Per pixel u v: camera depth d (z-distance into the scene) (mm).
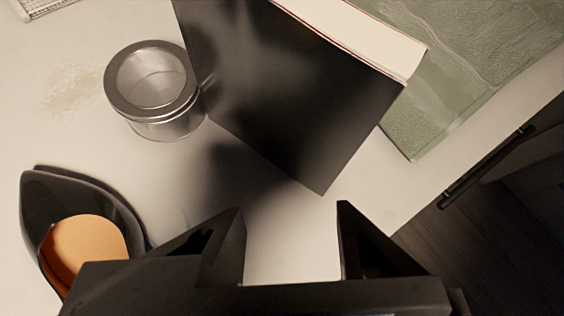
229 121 327
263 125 281
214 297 78
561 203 1181
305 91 196
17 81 354
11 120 340
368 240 116
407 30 401
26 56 364
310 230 332
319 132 227
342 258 119
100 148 339
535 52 413
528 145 1060
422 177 360
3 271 297
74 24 382
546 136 994
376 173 357
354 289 77
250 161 349
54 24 380
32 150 333
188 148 347
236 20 183
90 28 382
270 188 342
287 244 325
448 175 364
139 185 331
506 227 1298
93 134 343
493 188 1345
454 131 382
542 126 1003
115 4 395
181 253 107
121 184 330
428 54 395
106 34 382
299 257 322
